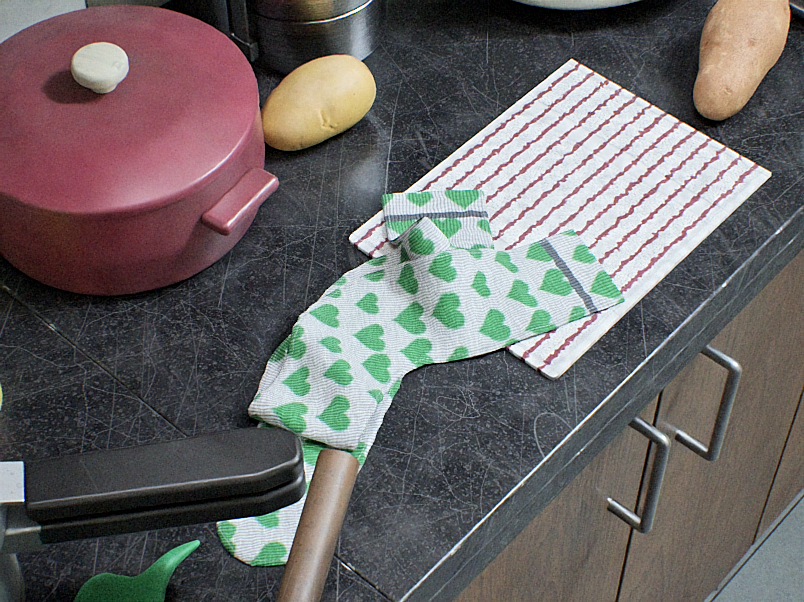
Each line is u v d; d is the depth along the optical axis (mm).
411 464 990
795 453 1707
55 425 1009
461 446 999
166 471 836
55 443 1000
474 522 963
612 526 1289
